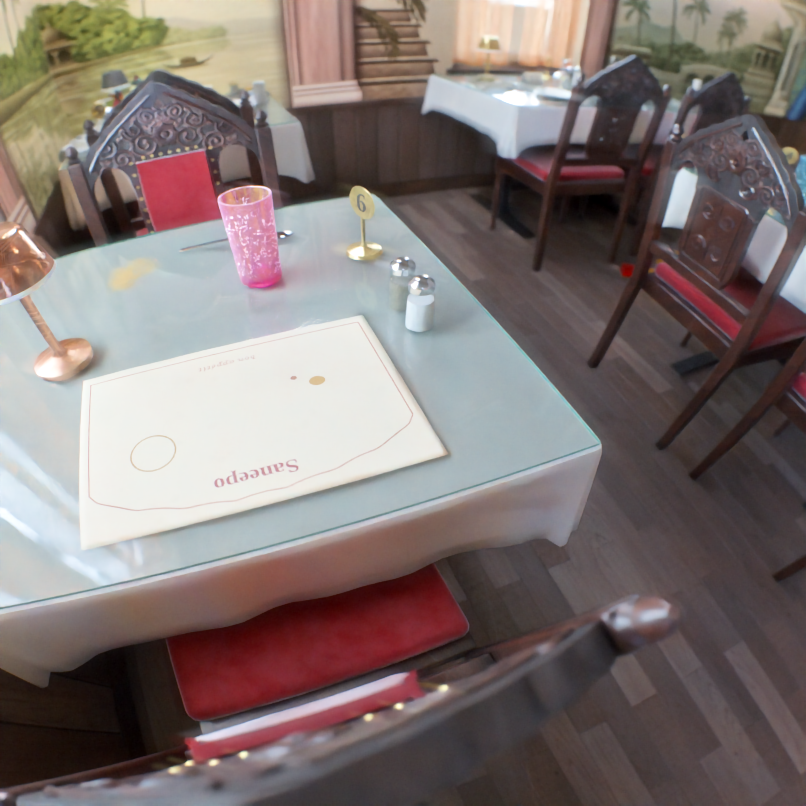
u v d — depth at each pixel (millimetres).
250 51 1759
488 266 2106
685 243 1113
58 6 1288
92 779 257
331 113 2126
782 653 947
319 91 2017
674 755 808
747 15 2152
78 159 856
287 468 501
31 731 526
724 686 910
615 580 1127
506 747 153
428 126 2341
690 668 952
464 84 1906
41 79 1363
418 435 533
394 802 119
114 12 1408
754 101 2761
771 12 2148
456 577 1145
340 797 111
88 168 873
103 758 661
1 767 418
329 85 2008
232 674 581
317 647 615
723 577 1112
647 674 953
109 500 466
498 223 2406
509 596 1108
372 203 705
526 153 1958
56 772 517
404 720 157
